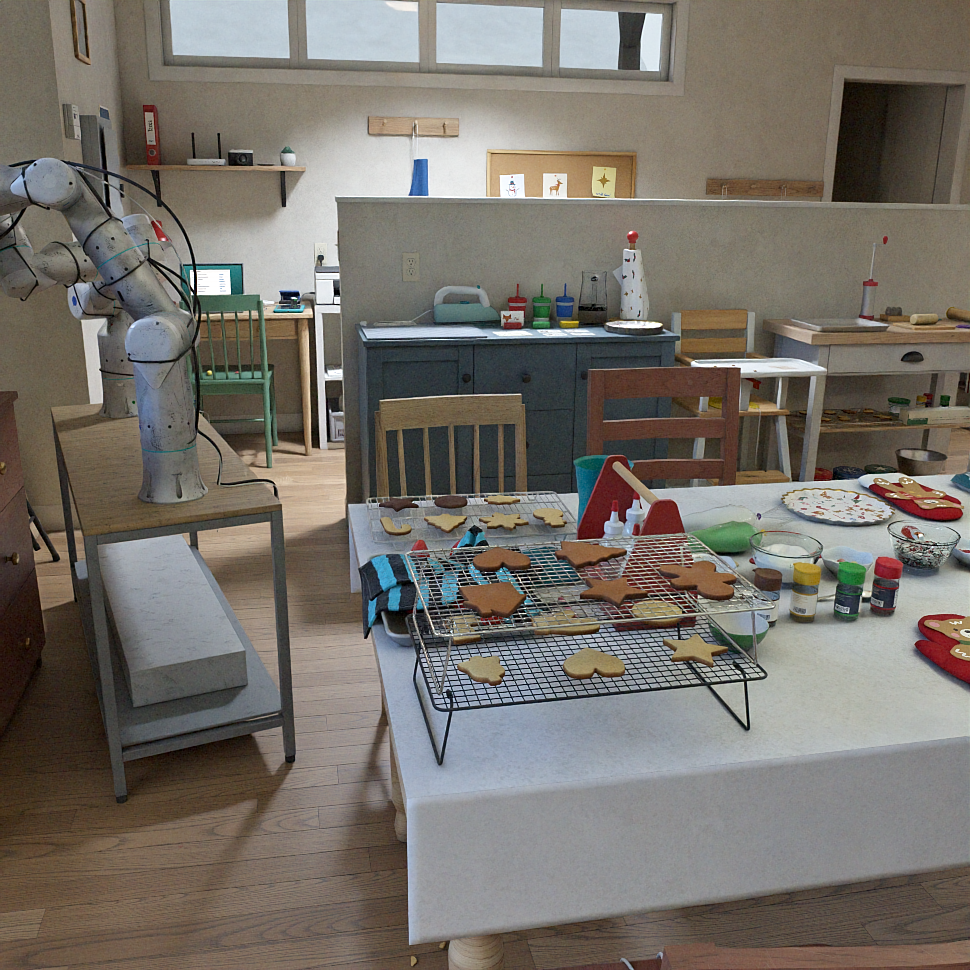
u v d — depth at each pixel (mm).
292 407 5632
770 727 1197
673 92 5504
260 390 4853
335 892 1989
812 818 1171
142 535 2111
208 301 4627
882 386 4421
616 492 1645
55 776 2361
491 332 3677
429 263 3862
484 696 1263
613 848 1126
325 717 2646
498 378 3595
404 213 3786
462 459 3663
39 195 2026
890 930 1897
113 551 3125
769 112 5652
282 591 2294
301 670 2899
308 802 2280
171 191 5159
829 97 5693
